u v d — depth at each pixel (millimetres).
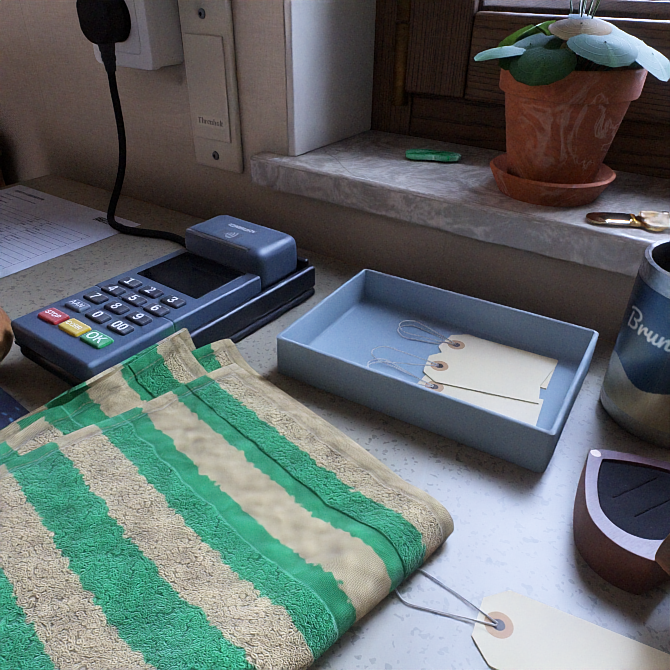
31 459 283
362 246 525
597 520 249
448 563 257
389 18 553
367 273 441
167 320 361
